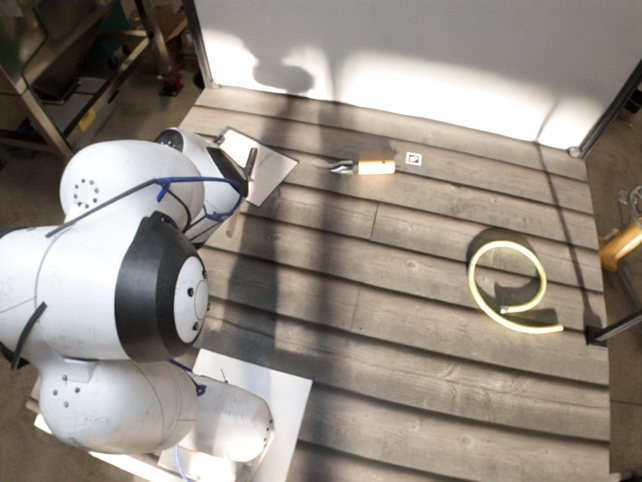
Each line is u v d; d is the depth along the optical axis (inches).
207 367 35.18
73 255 9.90
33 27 54.87
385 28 43.67
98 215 11.62
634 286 72.44
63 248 10.04
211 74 55.86
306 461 31.50
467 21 40.08
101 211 11.70
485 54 42.78
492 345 36.67
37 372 63.88
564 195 46.39
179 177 13.42
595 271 40.70
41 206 84.09
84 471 55.42
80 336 9.68
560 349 36.19
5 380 62.65
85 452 57.09
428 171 48.26
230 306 39.05
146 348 9.94
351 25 44.49
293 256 42.04
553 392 33.99
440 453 31.64
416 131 52.01
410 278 40.60
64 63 74.67
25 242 10.16
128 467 30.85
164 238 10.85
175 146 23.21
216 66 55.01
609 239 71.90
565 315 38.07
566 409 33.06
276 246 42.70
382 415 33.50
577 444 31.27
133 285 9.59
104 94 77.86
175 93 103.31
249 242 42.98
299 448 32.07
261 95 56.10
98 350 10.06
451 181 47.43
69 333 9.64
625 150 93.34
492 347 36.57
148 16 83.83
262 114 53.88
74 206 11.74
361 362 36.07
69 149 71.86
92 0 65.55
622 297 71.25
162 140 23.59
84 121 74.19
